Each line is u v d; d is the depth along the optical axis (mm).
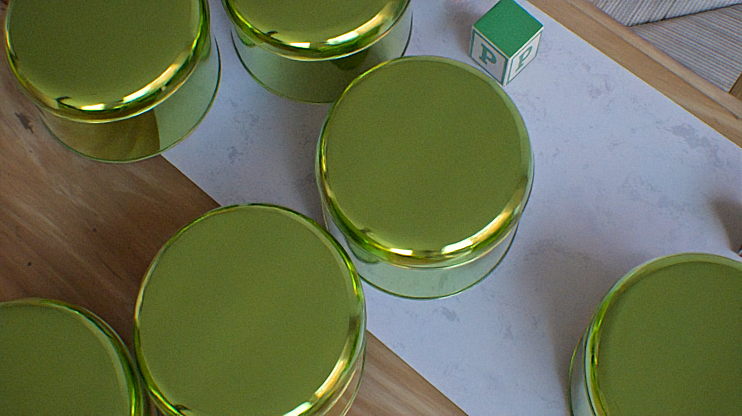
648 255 617
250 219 550
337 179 559
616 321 524
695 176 639
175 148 649
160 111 610
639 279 534
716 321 523
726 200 632
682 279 533
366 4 608
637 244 620
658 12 1091
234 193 636
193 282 535
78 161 647
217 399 509
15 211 633
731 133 653
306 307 529
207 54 631
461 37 684
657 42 1067
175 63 595
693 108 660
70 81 586
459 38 683
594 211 629
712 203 631
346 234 562
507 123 573
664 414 503
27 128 657
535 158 645
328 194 561
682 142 649
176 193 637
